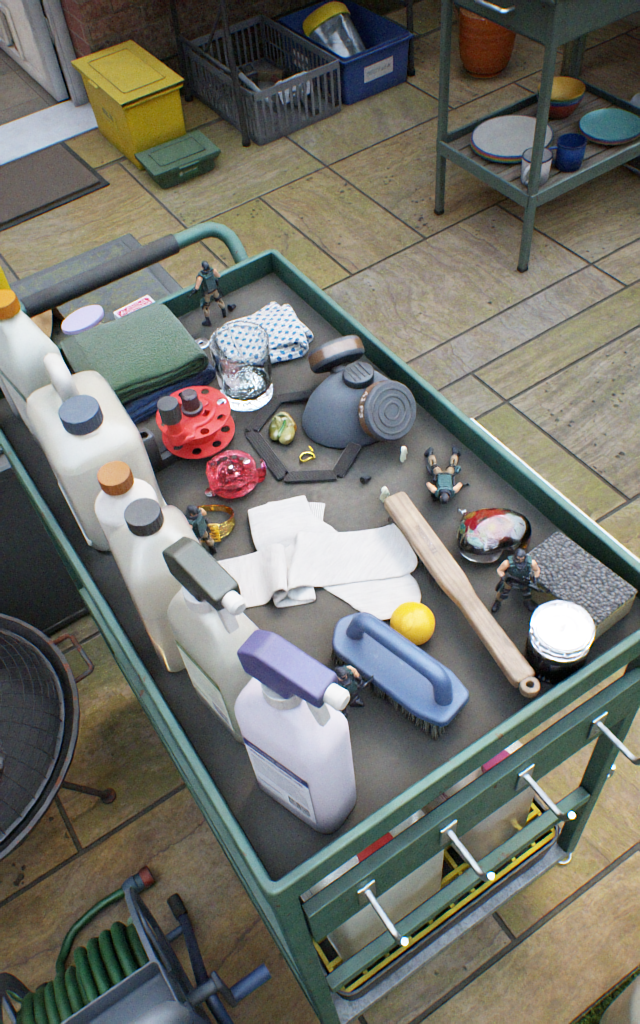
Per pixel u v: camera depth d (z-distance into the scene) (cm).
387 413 110.1
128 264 135.4
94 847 174.8
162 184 324.8
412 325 265.0
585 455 225.9
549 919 158.7
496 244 285.7
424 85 356.0
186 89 363.2
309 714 70.3
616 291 265.1
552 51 223.3
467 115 338.0
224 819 82.3
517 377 246.3
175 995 96.1
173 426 108.9
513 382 245.2
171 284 197.7
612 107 285.1
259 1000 155.0
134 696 194.7
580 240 282.3
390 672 89.8
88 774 184.5
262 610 100.8
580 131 273.9
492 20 238.6
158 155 326.5
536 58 360.6
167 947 137.0
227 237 140.9
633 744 177.1
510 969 154.1
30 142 358.8
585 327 256.2
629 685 99.5
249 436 118.0
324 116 346.2
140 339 124.6
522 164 259.2
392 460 113.4
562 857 151.0
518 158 267.1
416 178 314.6
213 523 109.7
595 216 289.4
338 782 76.7
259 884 78.6
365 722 90.8
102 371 121.3
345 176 320.2
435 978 154.4
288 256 293.1
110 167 340.4
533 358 250.5
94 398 96.6
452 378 248.8
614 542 97.5
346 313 127.3
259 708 71.9
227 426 117.8
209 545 105.0
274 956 159.2
